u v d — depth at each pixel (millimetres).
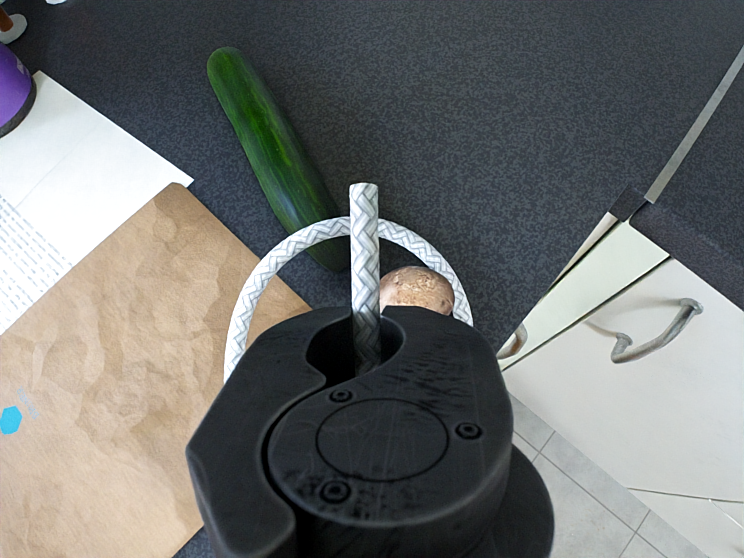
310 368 109
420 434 84
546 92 342
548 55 356
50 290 289
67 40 376
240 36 368
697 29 370
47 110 347
